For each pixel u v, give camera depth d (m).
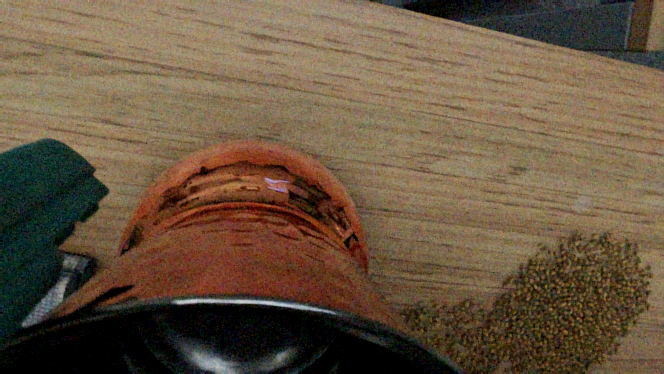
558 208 0.160
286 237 0.063
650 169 0.161
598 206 0.163
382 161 0.142
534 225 0.161
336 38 0.127
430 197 0.150
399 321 0.053
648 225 0.170
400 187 0.147
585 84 0.145
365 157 0.141
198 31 0.120
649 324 0.189
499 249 0.162
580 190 0.159
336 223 0.098
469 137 0.144
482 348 0.175
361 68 0.131
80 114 0.122
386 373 0.080
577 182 0.158
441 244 0.157
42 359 0.061
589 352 0.189
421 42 0.131
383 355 0.082
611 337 0.187
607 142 0.154
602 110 0.149
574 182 0.157
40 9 0.112
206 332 0.127
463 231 0.157
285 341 0.127
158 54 0.120
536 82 0.142
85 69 0.119
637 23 0.241
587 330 0.181
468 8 0.878
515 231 0.160
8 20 0.112
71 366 0.071
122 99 0.123
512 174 0.152
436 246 0.157
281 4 0.121
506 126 0.145
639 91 0.149
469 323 0.171
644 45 0.238
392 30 0.128
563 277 0.170
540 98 0.144
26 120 0.121
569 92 0.145
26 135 0.122
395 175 0.145
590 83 0.145
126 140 0.127
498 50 0.136
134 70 0.121
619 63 0.144
